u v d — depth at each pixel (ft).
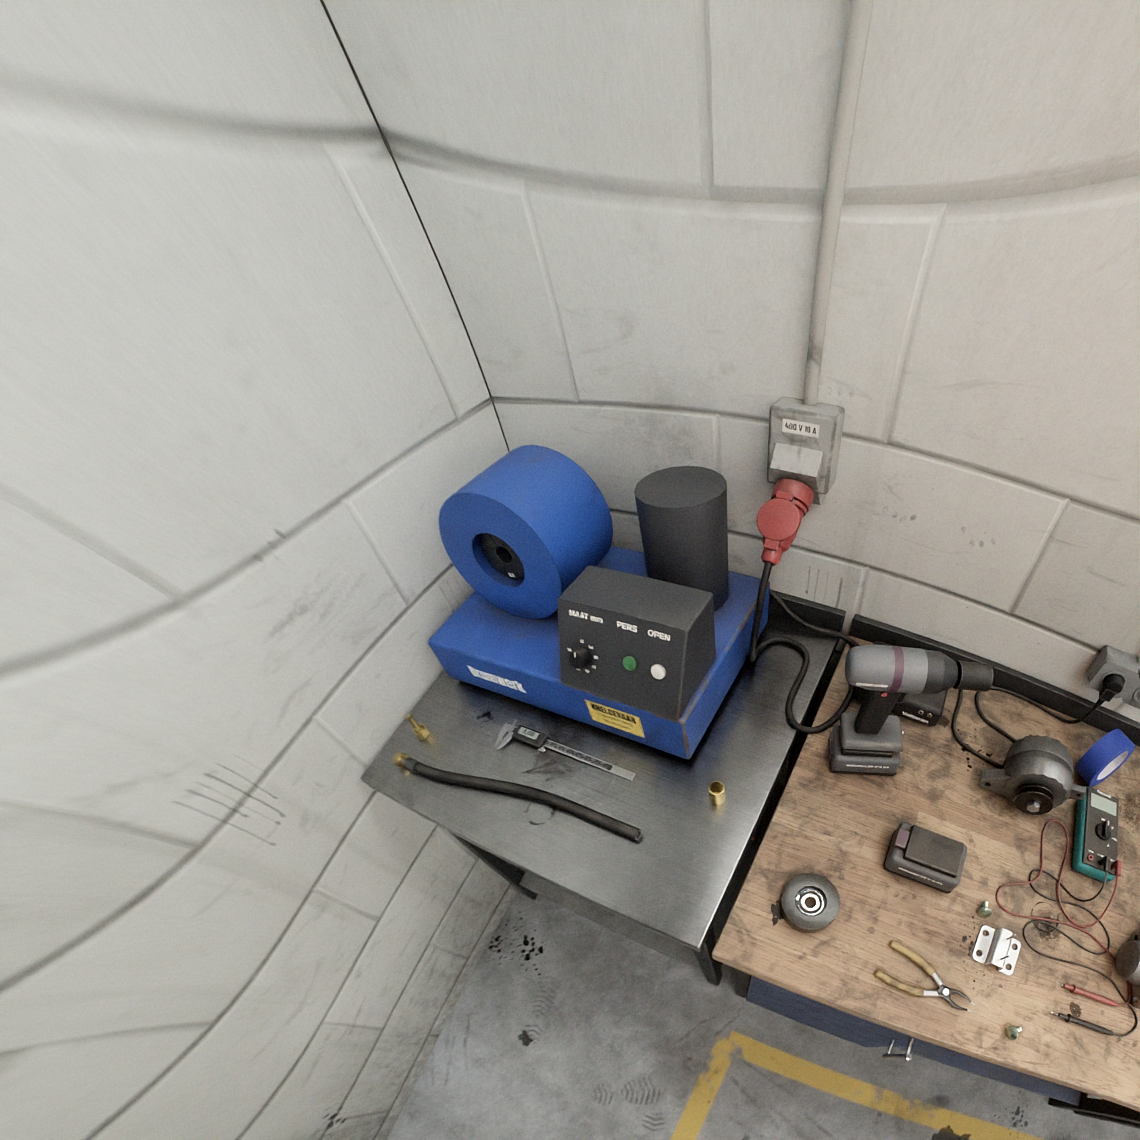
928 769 2.887
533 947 5.337
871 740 2.618
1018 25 1.294
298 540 2.051
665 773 2.898
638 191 1.719
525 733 2.990
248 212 1.715
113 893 1.896
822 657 3.298
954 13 1.311
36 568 1.533
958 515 2.366
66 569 1.566
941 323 1.671
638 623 2.278
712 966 3.919
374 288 2.004
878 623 3.228
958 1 1.303
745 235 1.680
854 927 2.471
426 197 2.029
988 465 2.062
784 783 5.683
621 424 2.625
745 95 1.486
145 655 1.735
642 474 2.919
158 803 1.906
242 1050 2.620
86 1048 2.043
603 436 2.739
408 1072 4.430
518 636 2.875
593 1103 4.579
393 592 2.719
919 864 2.432
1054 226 1.432
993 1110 4.419
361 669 2.718
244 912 2.398
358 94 1.910
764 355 2.018
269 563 1.977
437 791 2.874
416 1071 4.551
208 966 2.300
